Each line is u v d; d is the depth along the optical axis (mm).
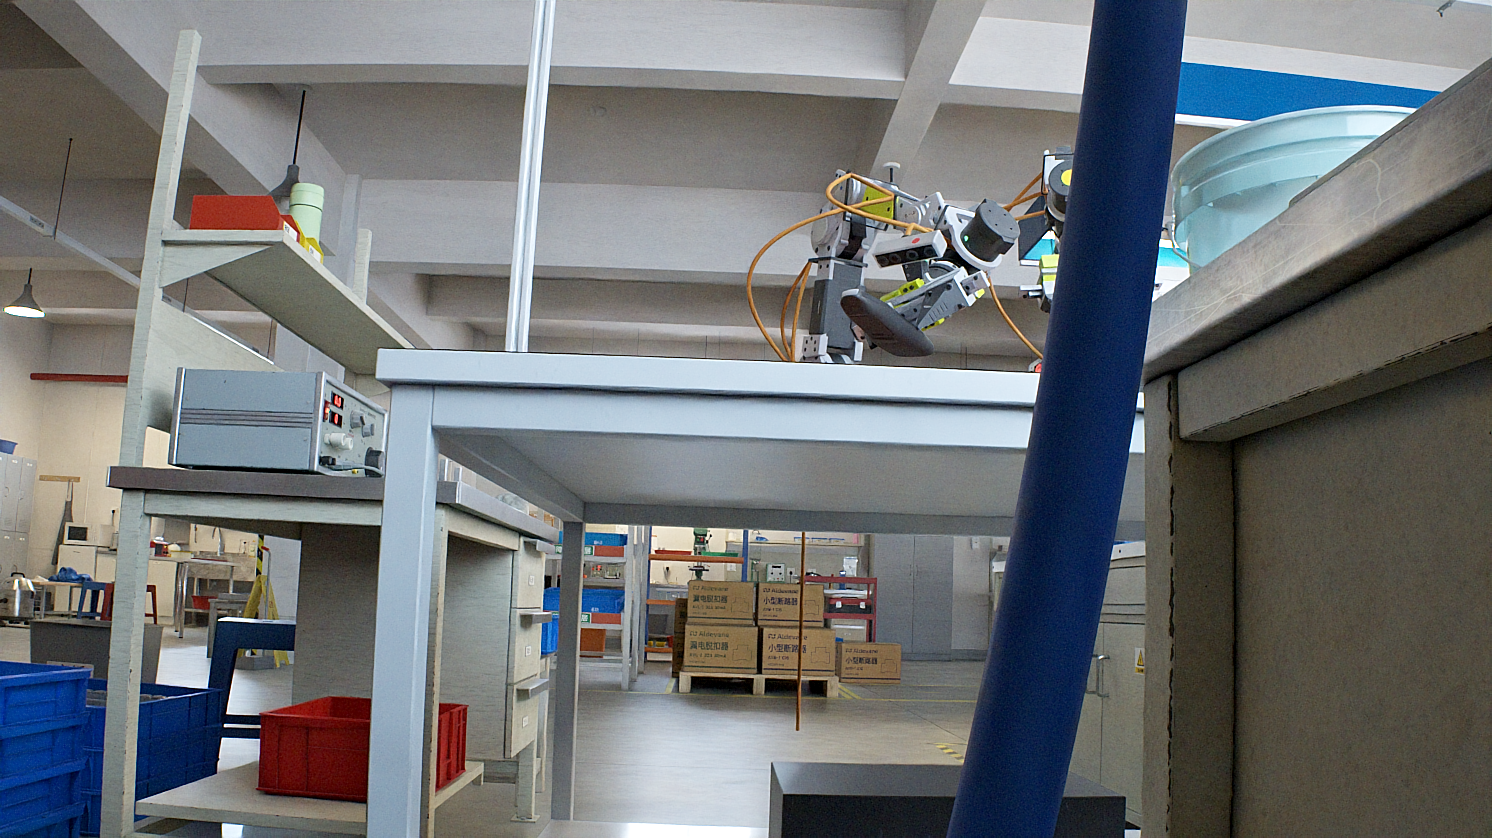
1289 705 533
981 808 81
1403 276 397
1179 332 554
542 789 3167
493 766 2771
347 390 1887
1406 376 424
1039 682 81
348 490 1717
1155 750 605
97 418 12801
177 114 1821
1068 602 82
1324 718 499
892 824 1218
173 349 1887
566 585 1747
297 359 7821
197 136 5750
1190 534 603
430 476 806
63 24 4483
